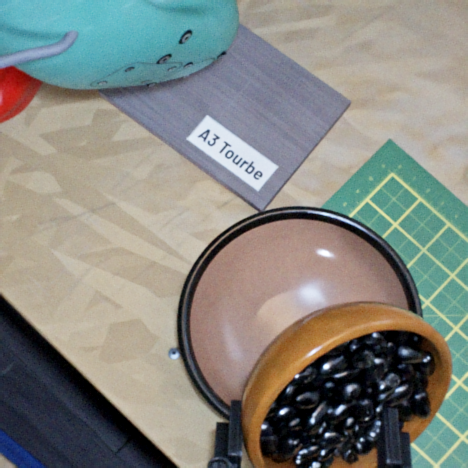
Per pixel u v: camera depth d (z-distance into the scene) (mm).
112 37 524
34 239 791
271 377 585
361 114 819
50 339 773
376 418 635
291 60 819
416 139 815
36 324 775
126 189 801
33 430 1588
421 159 811
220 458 595
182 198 800
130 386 765
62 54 524
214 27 575
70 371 1611
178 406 762
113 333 775
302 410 642
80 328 775
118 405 762
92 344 772
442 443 755
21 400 1599
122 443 1586
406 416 646
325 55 831
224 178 795
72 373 1610
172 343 773
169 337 774
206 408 762
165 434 757
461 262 788
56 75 544
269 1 841
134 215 797
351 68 828
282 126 806
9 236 791
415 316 605
